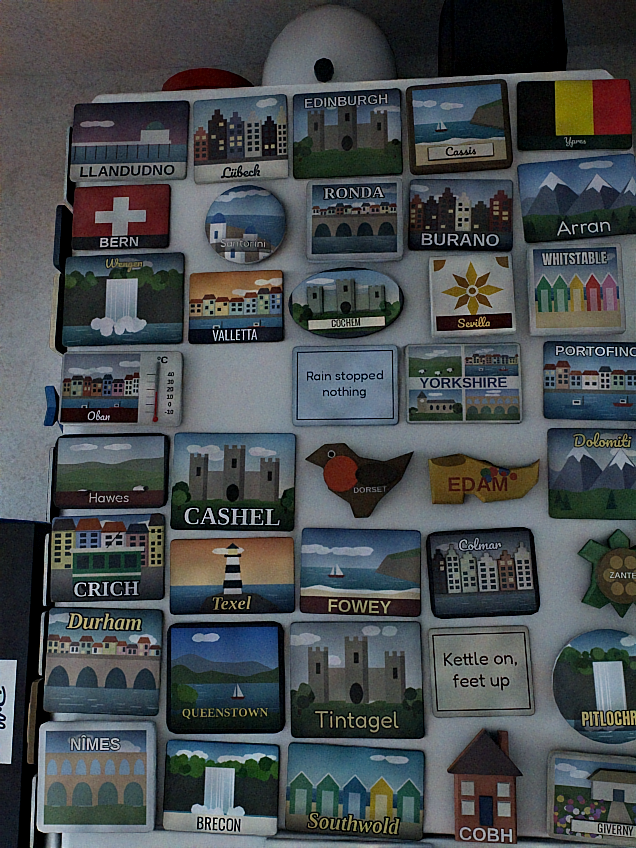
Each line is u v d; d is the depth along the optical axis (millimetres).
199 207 544
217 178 543
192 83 767
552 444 496
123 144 553
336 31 660
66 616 506
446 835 476
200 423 521
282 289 527
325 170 537
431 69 868
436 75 867
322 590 494
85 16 809
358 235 523
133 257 540
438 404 506
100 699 496
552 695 476
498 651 480
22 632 609
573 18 812
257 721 486
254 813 478
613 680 465
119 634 501
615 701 463
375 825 471
